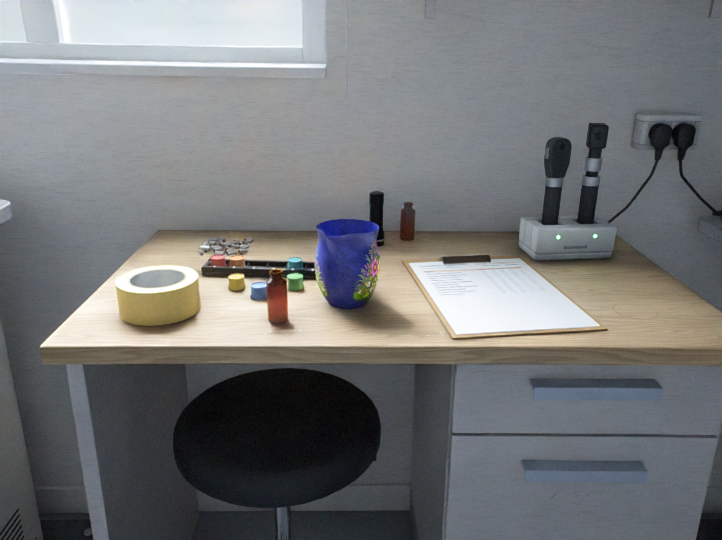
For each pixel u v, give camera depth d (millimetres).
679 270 1422
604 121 1309
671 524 1020
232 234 1333
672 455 975
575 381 921
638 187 1357
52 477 1592
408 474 1603
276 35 1390
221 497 899
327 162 1331
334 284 939
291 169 1335
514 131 1313
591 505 1006
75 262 1400
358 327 910
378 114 1298
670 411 949
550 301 993
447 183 1349
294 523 1584
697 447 971
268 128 1305
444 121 1304
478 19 1239
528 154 1330
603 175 1347
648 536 1027
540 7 1233
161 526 1286
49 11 1349
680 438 965
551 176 1166
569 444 967
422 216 1373
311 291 1038
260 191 1350
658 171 1346
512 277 1092
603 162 1337
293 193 1352
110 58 1380
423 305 987
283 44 1396
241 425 995
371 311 964
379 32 1245
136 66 1241
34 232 1376
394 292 1037
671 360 868
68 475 1591
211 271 1098
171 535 1358
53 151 1317
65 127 1301
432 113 1299
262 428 988
